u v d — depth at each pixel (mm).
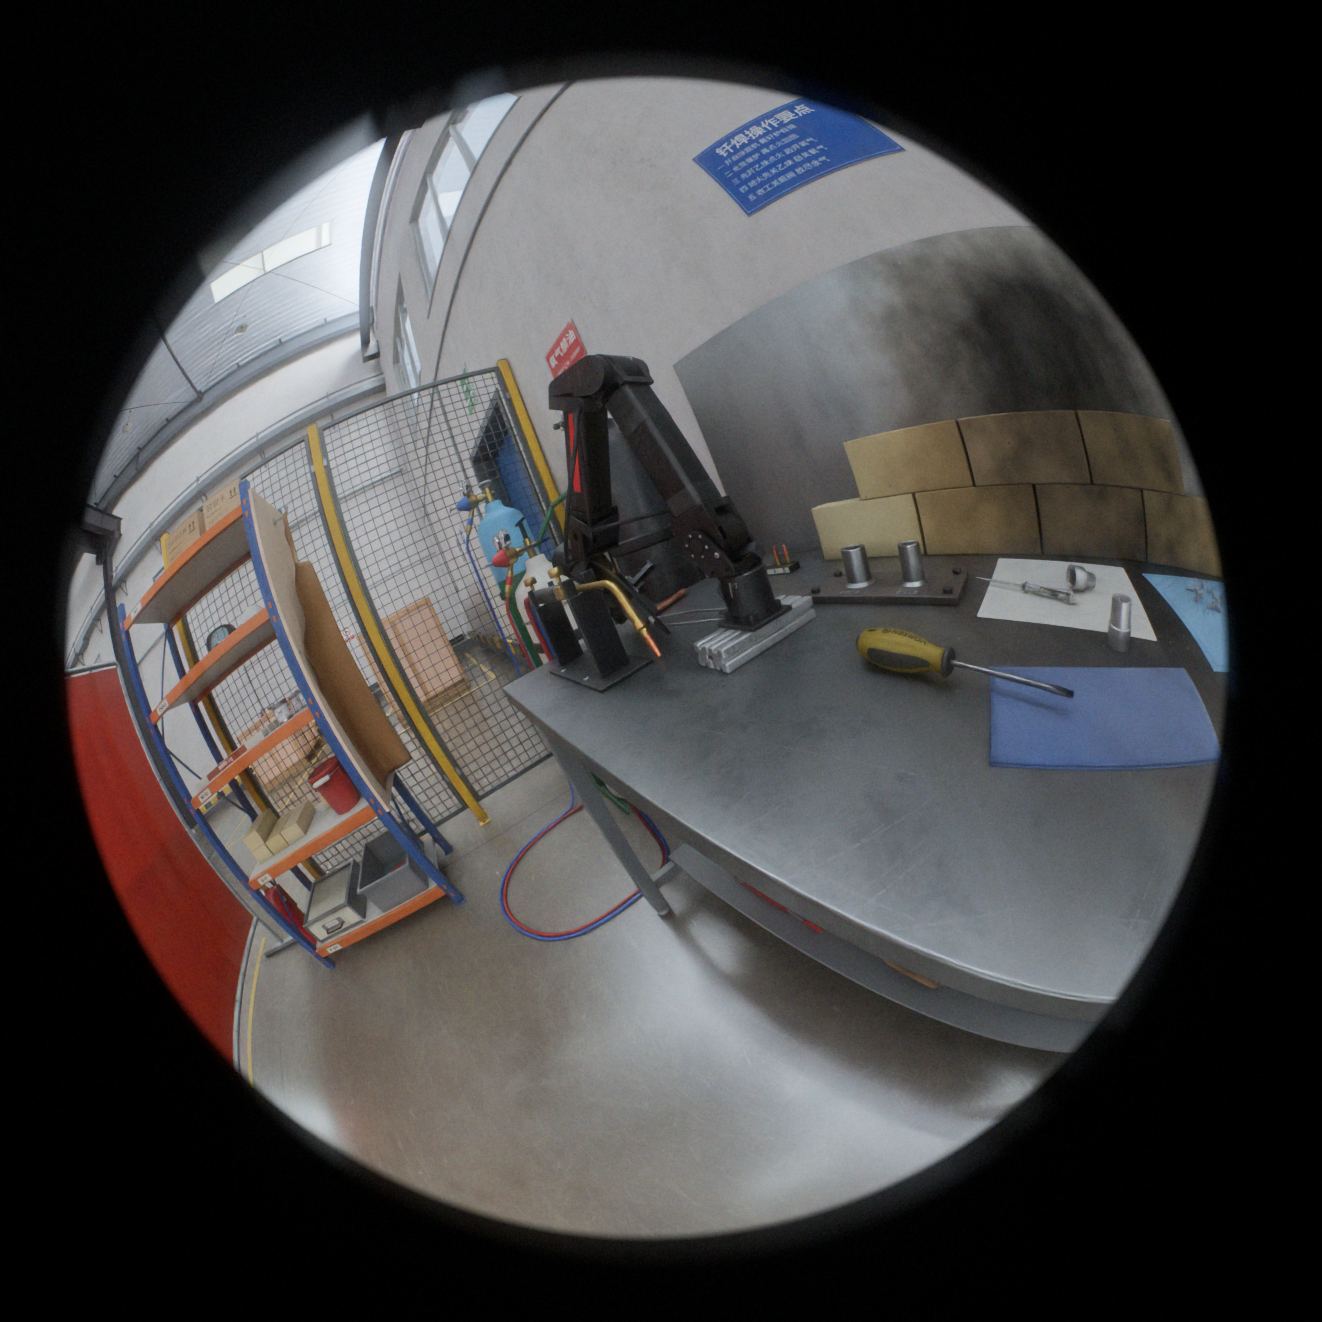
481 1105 354
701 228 487
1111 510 180
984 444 339
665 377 922
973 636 275
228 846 2227
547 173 480
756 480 894
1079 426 172
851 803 194
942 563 469
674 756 315
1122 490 144
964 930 88
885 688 277
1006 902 84
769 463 834
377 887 1009
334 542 1213
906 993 358
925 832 148
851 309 433
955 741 189
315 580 1002
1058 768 116
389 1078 358
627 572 1059
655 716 393
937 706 227
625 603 426
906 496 508
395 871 1049
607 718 430
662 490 427
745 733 307
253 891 640
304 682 856
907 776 189
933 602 363
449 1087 394
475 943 968
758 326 612
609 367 369
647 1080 448
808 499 804
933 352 372
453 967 865
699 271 601
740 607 434
